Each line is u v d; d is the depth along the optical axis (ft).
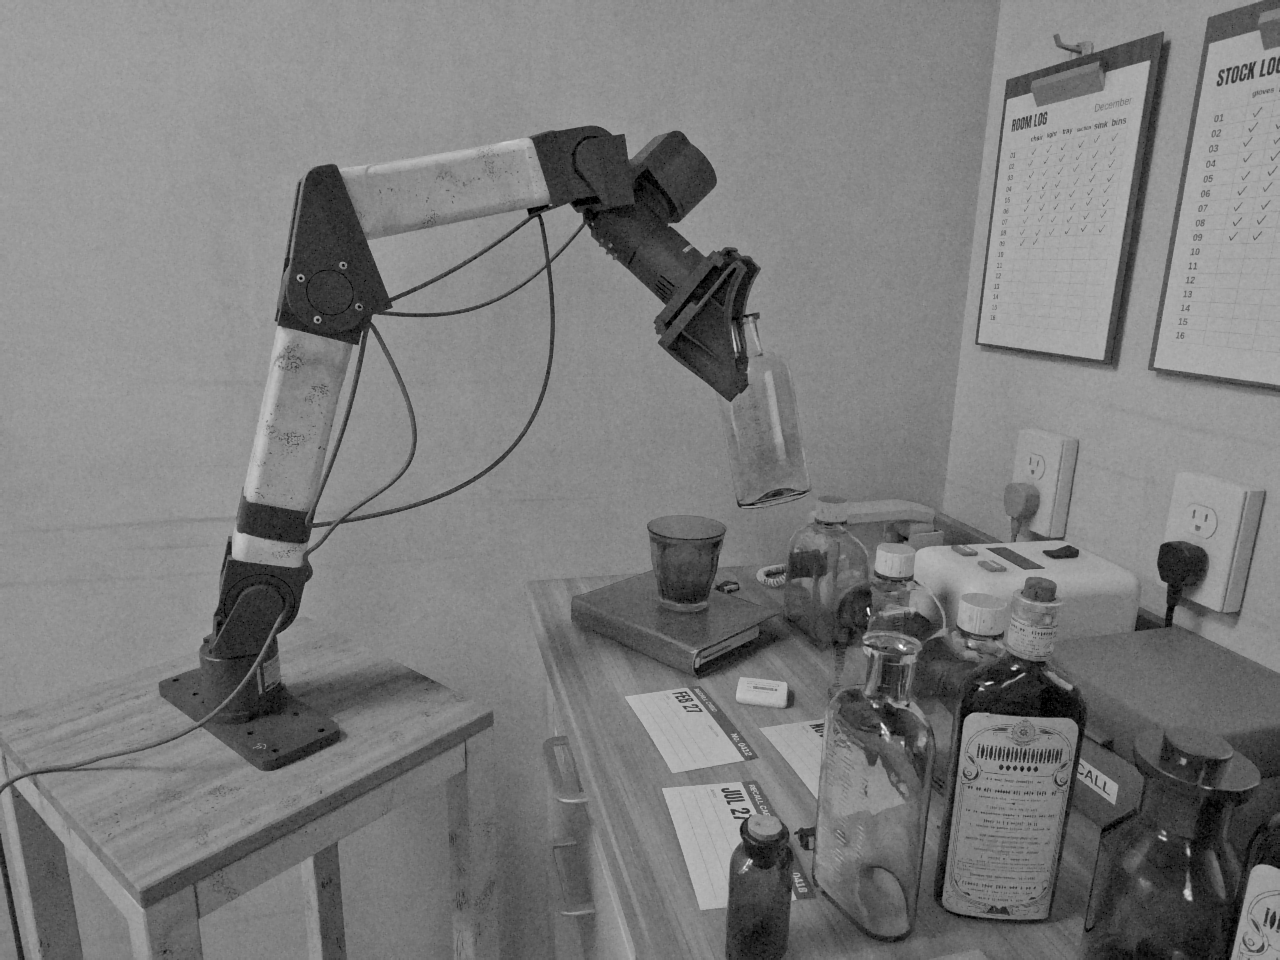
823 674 2.735
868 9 3.276
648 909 1.718
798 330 3.532
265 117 2.864
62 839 2.109
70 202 2.786
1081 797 2.048
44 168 2.745
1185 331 2.587
